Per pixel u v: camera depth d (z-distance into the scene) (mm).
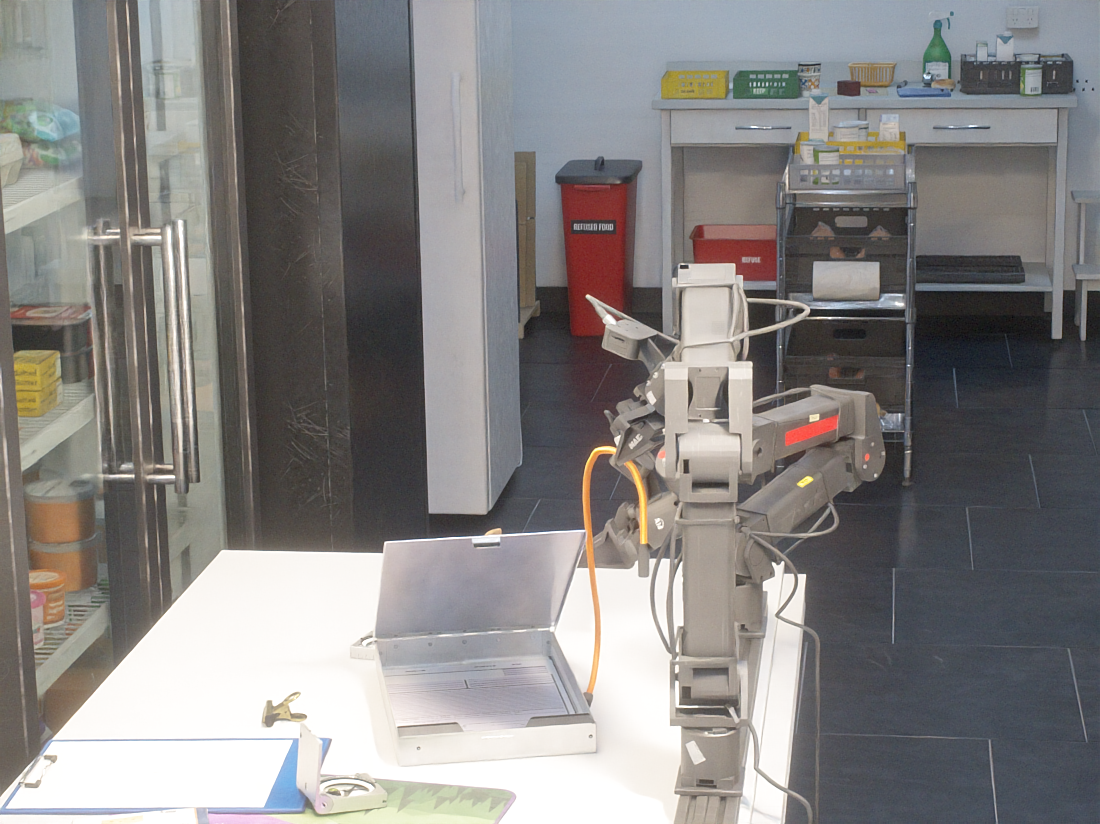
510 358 7133
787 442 3030
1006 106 8718
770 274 9095
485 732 2708
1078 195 9129
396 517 4916
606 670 2998
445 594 2888
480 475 6737
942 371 8568
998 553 6447
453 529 6766
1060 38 9243
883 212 7720
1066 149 8753
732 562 2465
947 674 5548
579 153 9594
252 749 2748
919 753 5085
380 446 4753
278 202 4412
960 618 5932
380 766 2706
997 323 9356
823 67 9353
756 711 2850
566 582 2892
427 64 6495
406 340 4993
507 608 2957
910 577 6259
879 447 3165
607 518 6843
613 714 2849
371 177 4639
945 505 6906
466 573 2828
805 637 5817
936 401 8132
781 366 7087
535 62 9536
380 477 4757
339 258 4418
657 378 2684
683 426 2403
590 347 9071
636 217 9621
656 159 9558
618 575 3374
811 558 6436
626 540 2914
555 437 7754
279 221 4420
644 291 9677
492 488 6843
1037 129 8733
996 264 9181
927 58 9210
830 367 7284
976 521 6743
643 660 3031
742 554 2975
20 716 3167
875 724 5251
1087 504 6887
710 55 9437
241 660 3060
